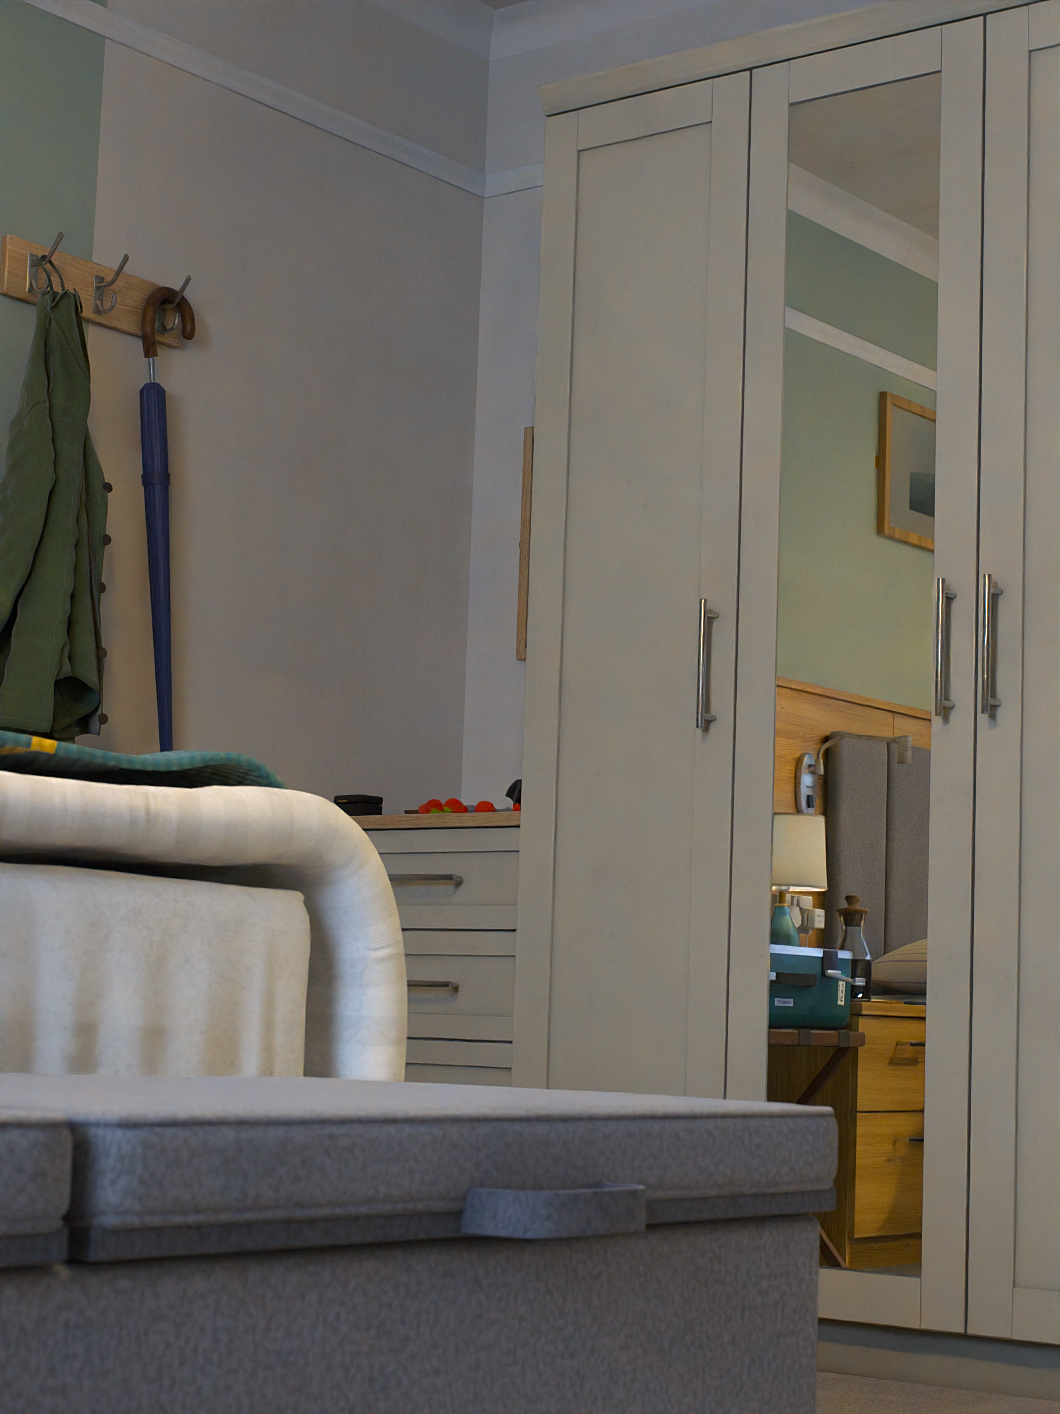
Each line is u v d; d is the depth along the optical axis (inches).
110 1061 65.68
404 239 198.30
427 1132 44.97
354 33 194.77
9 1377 38.01
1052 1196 140.54
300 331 188.60
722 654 157.59
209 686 179.66
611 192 167.42
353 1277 43.98
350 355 192.80
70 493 162.14
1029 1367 142.00
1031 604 145.41
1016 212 148.48
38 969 64.00
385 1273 44.62
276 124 187.56
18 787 62.88
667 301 163.62
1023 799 144.34
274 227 186.91
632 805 160.84
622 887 160.60
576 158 169.19
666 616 160.89
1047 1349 141.47
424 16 200.75
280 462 186.32
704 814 157.07
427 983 174.93
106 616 172.37
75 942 64.96
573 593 165.60
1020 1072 142.55
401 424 197.05
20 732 161.84
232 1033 69.20
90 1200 39.11
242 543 182.87
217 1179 40.89
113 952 65.95
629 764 161.34
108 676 172.28
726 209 161.20
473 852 176.40
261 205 185.94
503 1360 47.04
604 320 166.58
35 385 162.86
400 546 196.33
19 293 166.70
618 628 163.07
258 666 183.59
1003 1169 142.17
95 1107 40.55
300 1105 44.12
